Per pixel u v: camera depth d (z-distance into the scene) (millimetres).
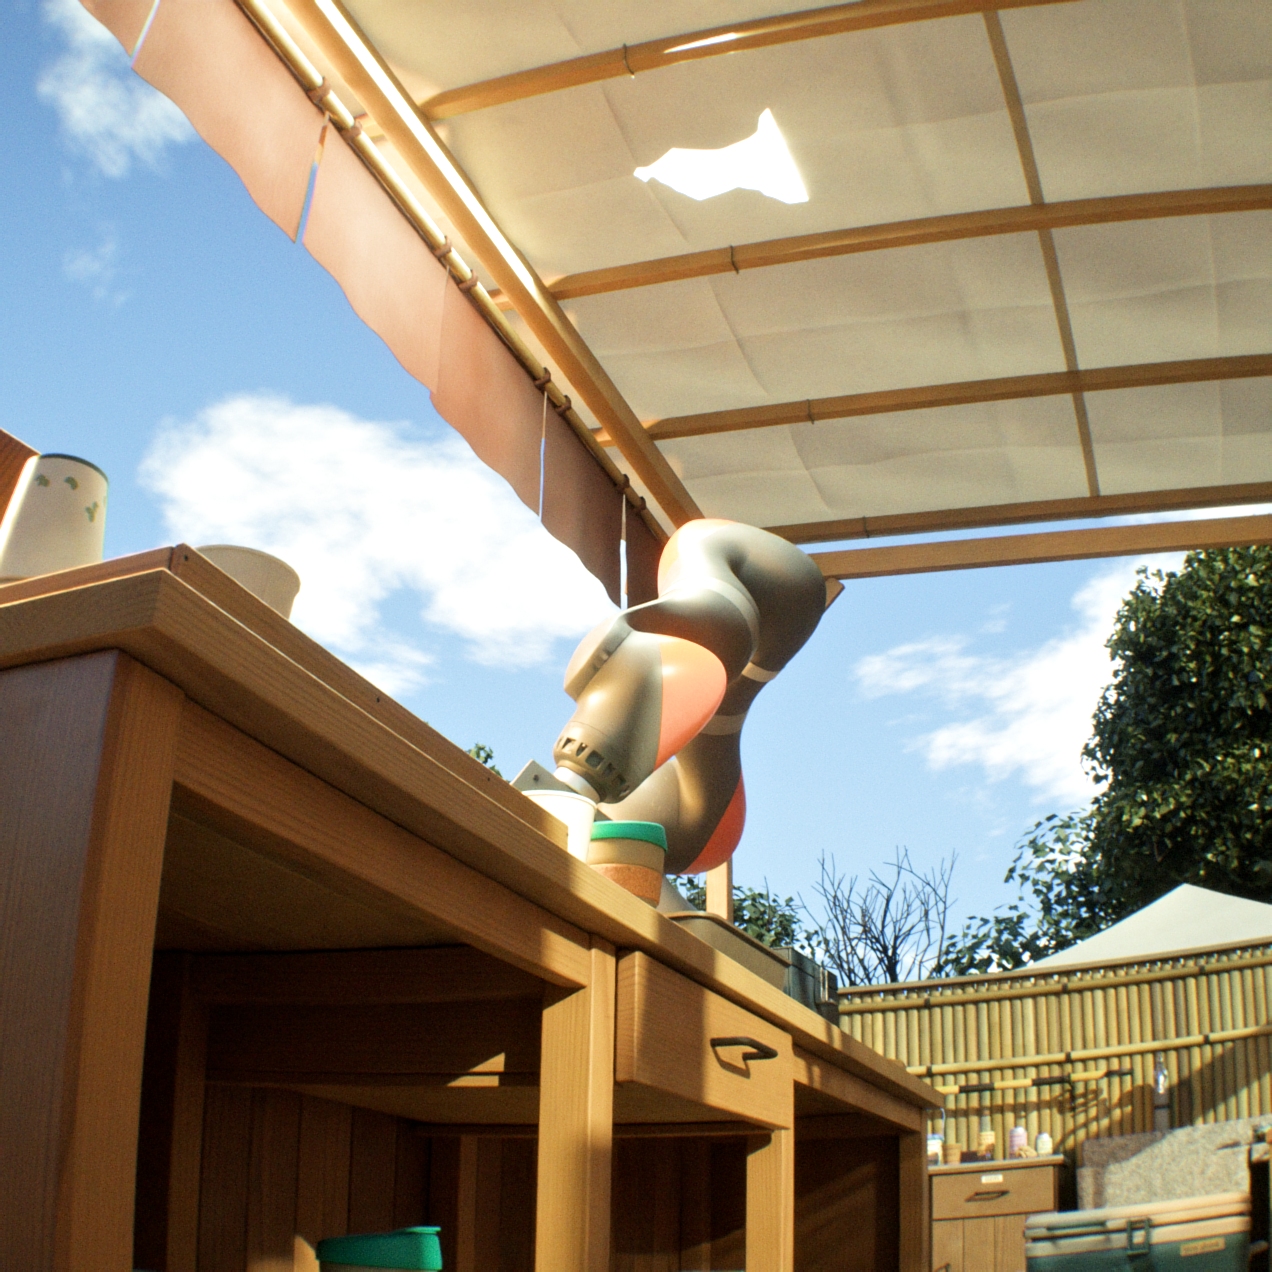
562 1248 968
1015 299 2244
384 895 813
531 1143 1887
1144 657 22253
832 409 2633
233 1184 1261
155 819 609
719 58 1864
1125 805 20512
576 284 2357
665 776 2029
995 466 2782
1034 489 2861
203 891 1006
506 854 884
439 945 1134
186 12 1539
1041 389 2483
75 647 608
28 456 1030
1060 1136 4843
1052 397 2549
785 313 2375
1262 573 21482
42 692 611
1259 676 19188
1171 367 2393
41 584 689
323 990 1148
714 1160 2448
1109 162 1939
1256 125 1796
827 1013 1707
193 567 661
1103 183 1995
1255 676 19403
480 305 2263
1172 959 4961
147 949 587
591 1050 1031
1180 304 2182
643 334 2474
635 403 2708
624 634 1515
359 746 734
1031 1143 4869
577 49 1875
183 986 1195
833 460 2819
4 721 614
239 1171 1275
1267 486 2719
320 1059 1159
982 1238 4309
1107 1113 4811
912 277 2255
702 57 1829
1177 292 2161
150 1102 1155
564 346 2418
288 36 1837
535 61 1908
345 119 1867
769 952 1496
